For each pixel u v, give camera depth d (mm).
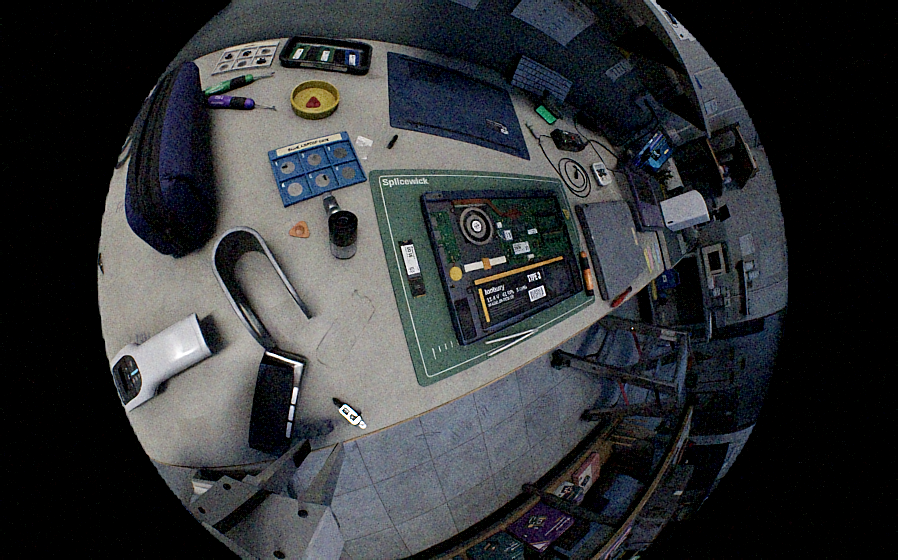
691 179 1780
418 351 340
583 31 418
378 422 298
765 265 1072
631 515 636
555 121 657
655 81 579
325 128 330
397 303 338
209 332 221
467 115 469
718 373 3021
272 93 293
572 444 1521
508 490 1210
